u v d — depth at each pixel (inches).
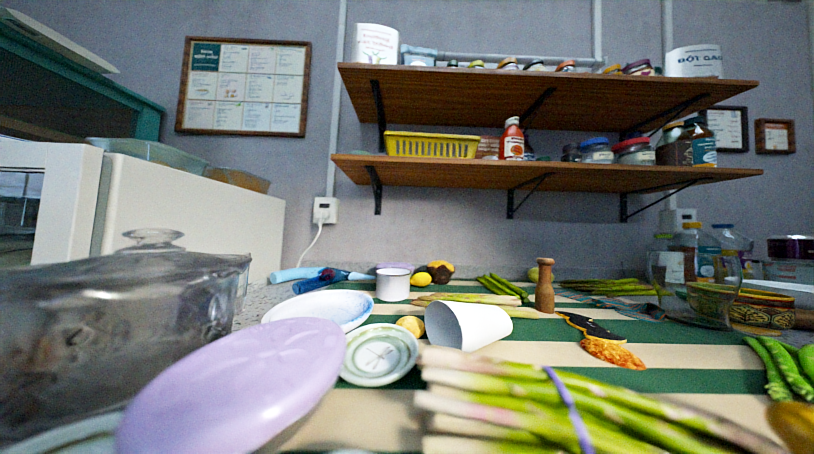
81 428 4.17
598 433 3.85
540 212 24.41
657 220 24.65
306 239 23.69
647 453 3.55
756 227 24.85
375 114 22.66
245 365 4.56
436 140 16.87
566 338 9.56
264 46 24.61
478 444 3.97
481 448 3.90
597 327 10.47
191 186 12.32
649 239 24.50
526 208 24.41
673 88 17.56
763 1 28.29
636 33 25.94
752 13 26.42
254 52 24.54
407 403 5.62
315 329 6.34
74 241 8.07
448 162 16.06
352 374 6.27
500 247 24.09
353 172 19.20
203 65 24.33
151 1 24.89
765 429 5.15
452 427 4.43
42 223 7.99
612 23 25.95
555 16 25.85
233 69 24.37
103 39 24.51
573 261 24.17
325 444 4.48
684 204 24.83
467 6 25.68
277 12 25.14
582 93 18.48
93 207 8.51
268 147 24.19
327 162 24.23
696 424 4.04
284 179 24.02
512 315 11.80
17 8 24.51
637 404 4.39
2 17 13.77
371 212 24.01
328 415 5.19
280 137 24.29
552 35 25.70
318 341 5.65
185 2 24.97
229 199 15.00
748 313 10.68
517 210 24.37
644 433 3.79
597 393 4.61
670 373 7.23
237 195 15.69
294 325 6.57
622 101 19.39
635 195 24.77
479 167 16.80
